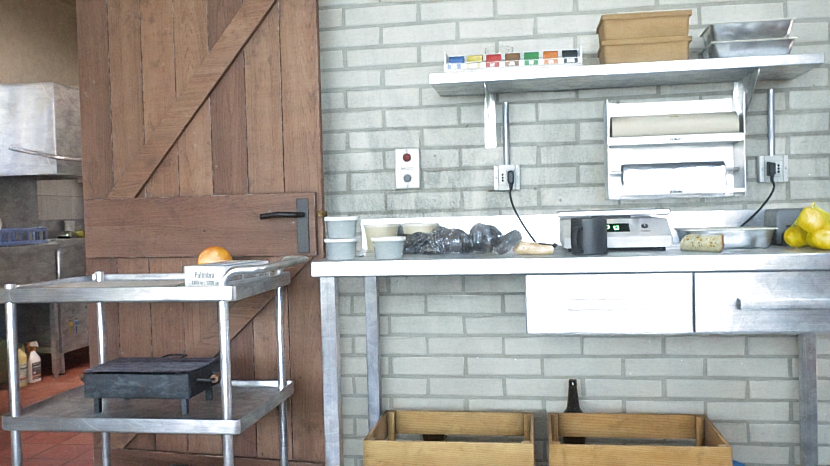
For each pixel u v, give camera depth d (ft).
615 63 7.249
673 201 7.897
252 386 7.691
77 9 8.652
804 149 7.692
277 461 8.062
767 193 7.754
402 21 8.266
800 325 5.954
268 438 8.148
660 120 7.511
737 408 7.871
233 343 8.229
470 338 8.263
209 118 8.219
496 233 7.044
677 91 7.858
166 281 7.209
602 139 7.989
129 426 6.361
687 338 7.919
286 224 7.937
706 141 7.426
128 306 8.594
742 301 5.907
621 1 7.915
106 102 8.584
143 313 8.540
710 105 7.799
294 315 8.012
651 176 7.607
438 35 8.213
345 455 8.519
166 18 8.327
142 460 8.541
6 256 14.888
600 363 8.064
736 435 7.878
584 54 7.993
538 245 6.521
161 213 8.361
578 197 8.041
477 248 6.842
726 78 7.523
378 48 8.319
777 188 7.738
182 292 6.254
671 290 6.091
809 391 7.551
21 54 18.966
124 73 8.504
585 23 7.977
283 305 7.586
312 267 6.455
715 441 6.927
